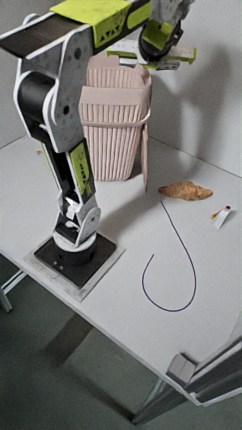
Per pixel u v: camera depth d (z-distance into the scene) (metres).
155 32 0.453
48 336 1.375
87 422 1.161
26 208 0.760
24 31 0.303
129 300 0.608
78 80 0.332
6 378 1.242
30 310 1.453
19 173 0.851
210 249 0.717
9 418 1.154
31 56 0.269
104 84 0.792
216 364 0.370
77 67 0.320
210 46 0.743
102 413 1.185
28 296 1.502
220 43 0.725
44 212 0.756
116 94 0.617
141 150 0.836
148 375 1.295
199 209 0.810
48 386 1.234
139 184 0.862
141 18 0.370
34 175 0.850
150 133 1.032
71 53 0.301
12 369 1.267
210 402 0.459
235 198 0.853
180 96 0.878
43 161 0.898
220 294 0.635
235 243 0.737
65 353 1.330
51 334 1.382
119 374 1.289
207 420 1.201
